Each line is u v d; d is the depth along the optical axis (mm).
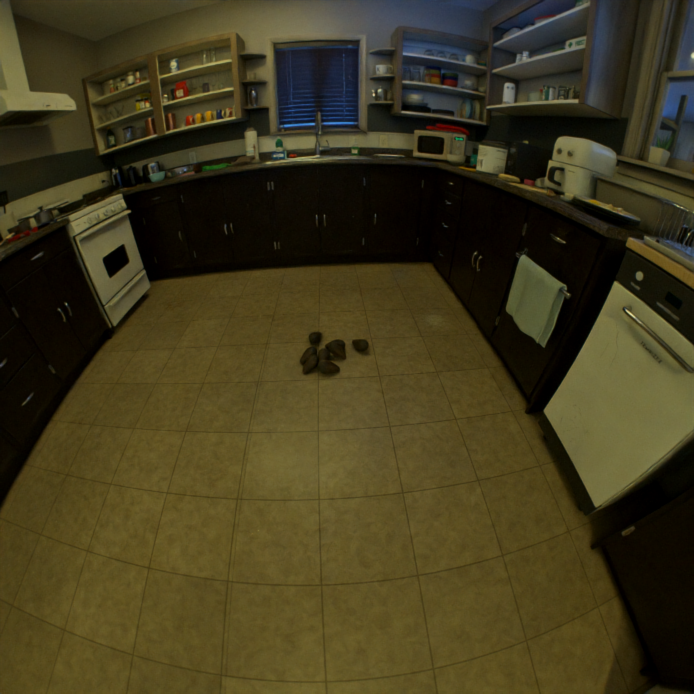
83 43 1148
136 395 1294
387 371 1454
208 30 1469
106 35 1238
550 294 895
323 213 2163
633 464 540
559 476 931
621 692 285
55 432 1040
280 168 1916
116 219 1565
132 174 2040
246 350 1589
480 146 1284
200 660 471
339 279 2272
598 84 719
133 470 961
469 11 1453
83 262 1355
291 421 1213
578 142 848
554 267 933
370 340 1654
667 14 369
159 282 2378
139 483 920
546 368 1036
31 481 802
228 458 1056
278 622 599
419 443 1119
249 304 1989
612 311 646
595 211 681
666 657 255
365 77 1900
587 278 772
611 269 727
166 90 1747
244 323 1802
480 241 1501
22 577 489
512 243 1197
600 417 694
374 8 1483
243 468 1025
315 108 2118
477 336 1680
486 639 524
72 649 381
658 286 474
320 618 616
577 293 826
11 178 994
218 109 1819
